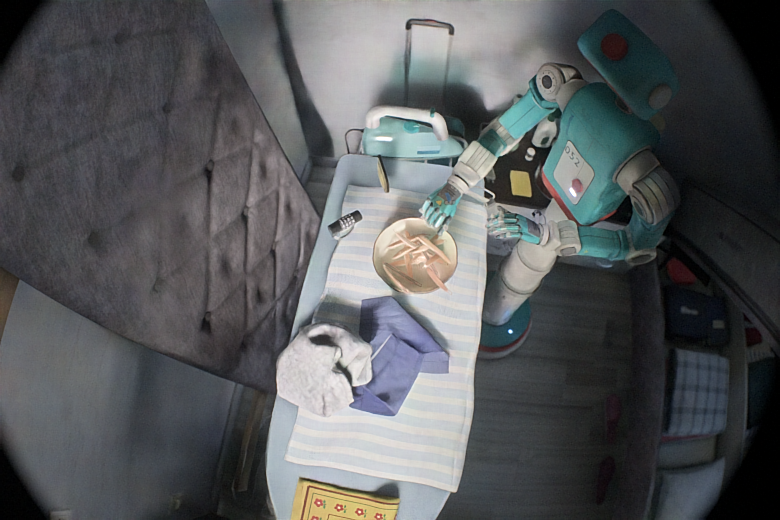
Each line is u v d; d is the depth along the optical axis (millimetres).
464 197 902
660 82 370
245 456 1147
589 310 1653
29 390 444
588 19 950
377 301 787
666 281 1626
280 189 1154
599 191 627
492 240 1609
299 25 1254
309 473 638
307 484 624
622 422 1390
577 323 1629
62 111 396
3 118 284
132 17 476
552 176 761
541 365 1553
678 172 1409
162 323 690
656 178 498
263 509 1275
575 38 1041
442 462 637
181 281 748
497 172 1381
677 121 1161
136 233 607
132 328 612
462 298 787
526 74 1261
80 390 602
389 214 884
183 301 756
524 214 1391
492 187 1350
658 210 497
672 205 491
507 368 1558
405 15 1152
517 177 1343
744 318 1362
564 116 614
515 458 1376
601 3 871
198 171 774
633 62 379
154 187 640
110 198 534
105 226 537
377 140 936
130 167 581
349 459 649
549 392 1495
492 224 691
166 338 704
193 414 1138
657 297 1353
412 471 635
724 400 1150
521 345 1600
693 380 1195
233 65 812
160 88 601
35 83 328
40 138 364
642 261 699
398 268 805
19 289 434
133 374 809
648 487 990
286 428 679
